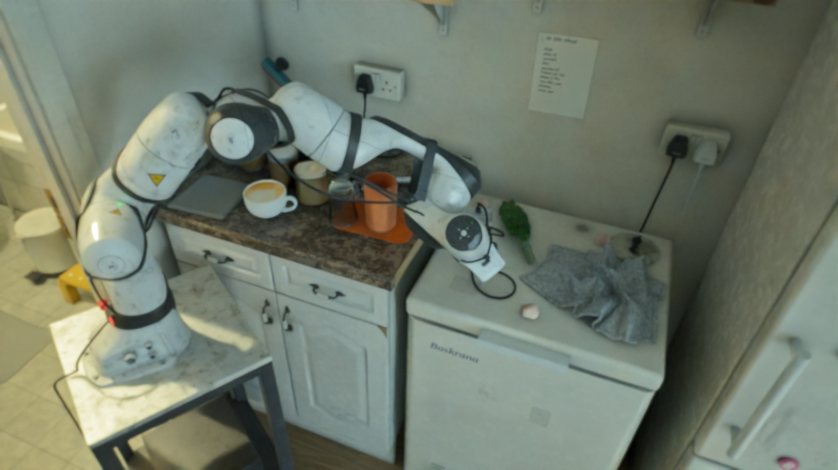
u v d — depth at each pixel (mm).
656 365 1174
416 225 1092
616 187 1582
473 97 1585
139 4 1277
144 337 1183
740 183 1446
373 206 1329
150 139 969
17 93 1100
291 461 1537
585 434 1354
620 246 1459
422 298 1306
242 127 922
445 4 1238
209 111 989
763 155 1287
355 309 1397
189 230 1464
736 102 1338
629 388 1210
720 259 1415
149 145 971
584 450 1391
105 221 995
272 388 1323
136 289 1115
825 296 879
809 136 1023
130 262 1002
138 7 1277
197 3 1441
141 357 1207
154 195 1018
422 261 1545
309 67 1732
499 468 1579
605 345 1213
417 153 1074
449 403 1488
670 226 1589
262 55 1749
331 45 1658
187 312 1355
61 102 1143
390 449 1837
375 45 1605
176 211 1437
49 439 1920
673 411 1466
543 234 1510
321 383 1663
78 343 1271
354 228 1400
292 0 1608
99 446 1097
